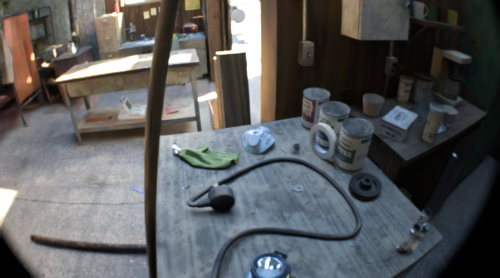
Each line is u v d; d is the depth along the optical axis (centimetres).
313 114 87.2
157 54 36.9
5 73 235.5
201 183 67.4
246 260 43.5
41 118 308.7
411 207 48.8
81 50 357.6
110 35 375.9
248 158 77.8
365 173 62.8
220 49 410.6
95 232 140.6
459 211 121.0
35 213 141.3
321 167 70.9
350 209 53.7
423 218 37.2
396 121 91.1
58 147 240.4
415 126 97.6
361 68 120.5
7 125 280.6
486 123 118.3
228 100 125.7
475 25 114.3
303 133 89.6
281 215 55.1
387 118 94.3
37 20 379.5
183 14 456.8
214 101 278.6
